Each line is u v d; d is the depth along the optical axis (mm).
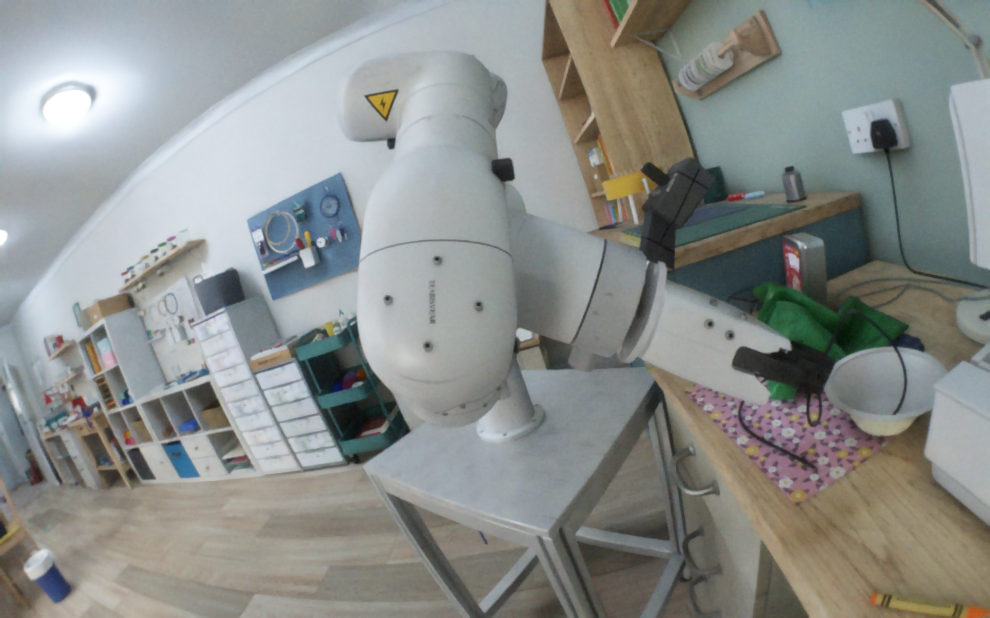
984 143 110
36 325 2558
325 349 1873
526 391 685
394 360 161
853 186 621
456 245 179
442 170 202
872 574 142
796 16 563
